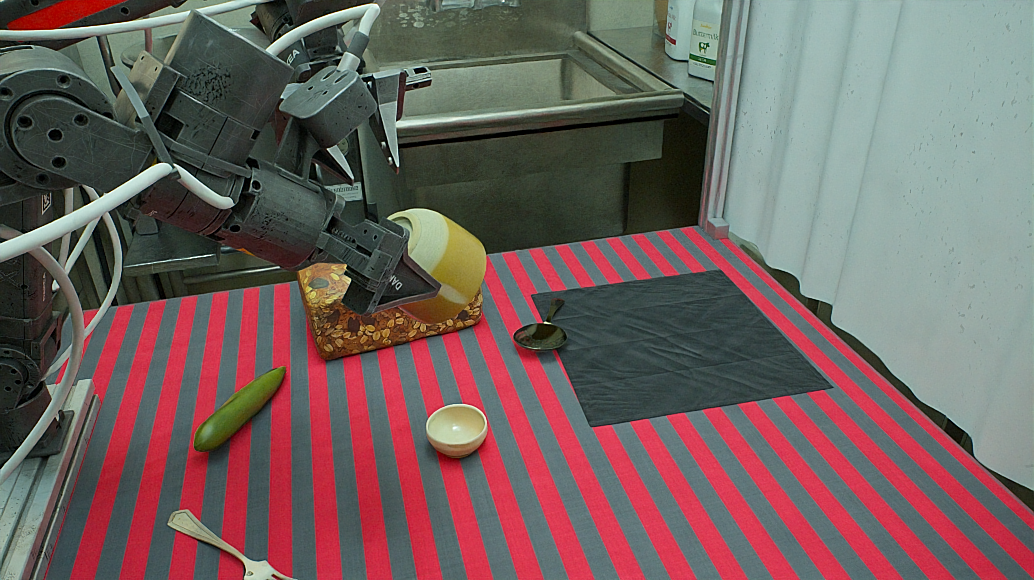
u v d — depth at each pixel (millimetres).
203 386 991
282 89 441
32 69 358
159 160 417
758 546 751
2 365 758
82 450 880
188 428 921
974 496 801
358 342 1029
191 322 1124
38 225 717
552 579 723
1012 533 758
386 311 1023
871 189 969
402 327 1045
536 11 2044
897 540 754
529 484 830
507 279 1212
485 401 952
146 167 427
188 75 408
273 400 963
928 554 738
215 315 1139
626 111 1587
